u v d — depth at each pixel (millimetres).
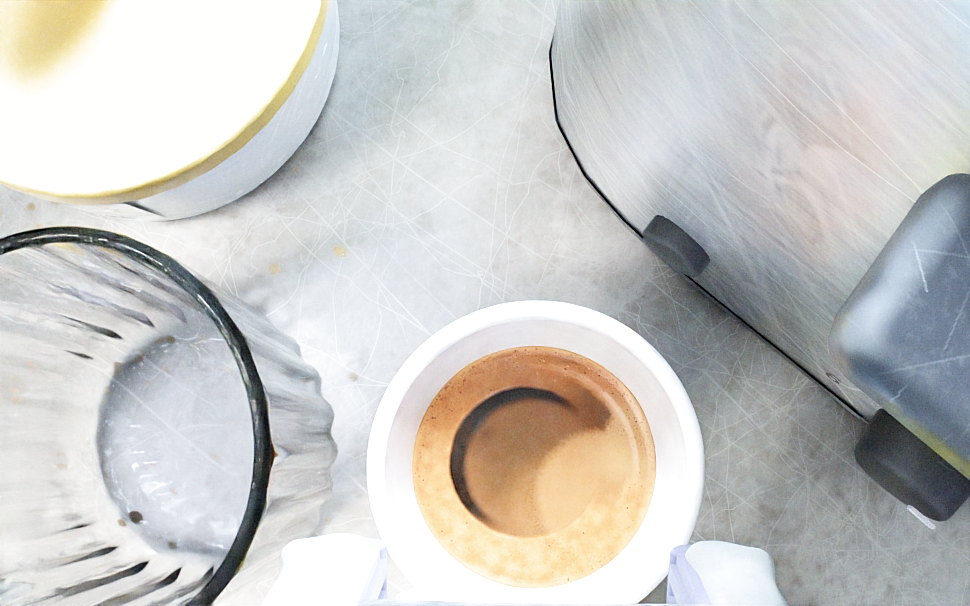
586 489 255
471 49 293
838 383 253
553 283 287
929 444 118
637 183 239
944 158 137
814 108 151
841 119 148
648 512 254
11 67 230
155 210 265
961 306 113
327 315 287
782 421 283
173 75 230
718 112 176
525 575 253
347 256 288
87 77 230
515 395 257
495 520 255
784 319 243
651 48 179
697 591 151
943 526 280
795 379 284
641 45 181
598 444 256
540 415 257
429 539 251
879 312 114
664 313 286
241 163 256
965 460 115
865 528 280
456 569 250
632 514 254
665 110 193
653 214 248
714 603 147
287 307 287
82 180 232
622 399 257
